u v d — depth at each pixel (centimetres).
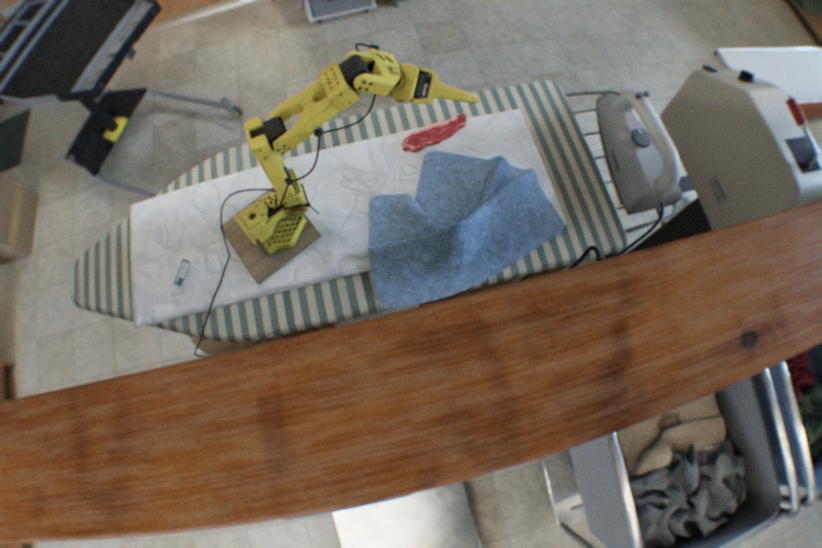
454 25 202.9
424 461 32.4
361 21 204.4
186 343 160.1
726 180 86.6
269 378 34.3
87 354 158.6
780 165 70.0
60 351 158.9
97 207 177.6
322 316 73.3
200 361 34.6
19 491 30.9
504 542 139.2
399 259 74.2
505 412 33.4
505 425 33.1
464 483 138.8
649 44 201.1
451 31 201.6
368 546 132.5
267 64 197.5
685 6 211.7
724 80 78.6
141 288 74.6
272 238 74.8
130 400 33.6
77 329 161.6
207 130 187.2
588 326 35.2
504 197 76.0
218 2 212.8
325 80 50.5
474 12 205.7
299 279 74.7
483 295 36.0
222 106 180.4
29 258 171.3
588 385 33.8
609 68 195.5
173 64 200.4
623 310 35.5
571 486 133.5
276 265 74.6
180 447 32.6
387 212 77.7
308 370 34.4
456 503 136.4
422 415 33.4
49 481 31.4
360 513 135.7
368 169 80.5
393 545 132.6
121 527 30.5
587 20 205.1
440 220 77.2
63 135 190.6
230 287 74.5
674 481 88.1
